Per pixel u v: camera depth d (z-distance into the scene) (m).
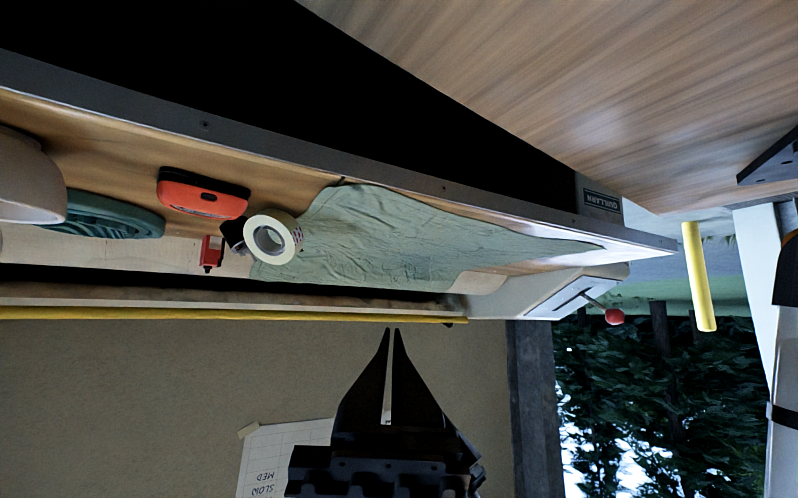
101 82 0.190
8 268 0.520
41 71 0.180
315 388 0.875
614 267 0.660
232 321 0.807
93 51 0.489
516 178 0.785
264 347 0.831
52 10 0.445
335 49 0.493
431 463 0.142
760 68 0.219
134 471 0.691
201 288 0.610
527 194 0.750
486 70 0.214
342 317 0.686
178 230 0.416
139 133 0.203
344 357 0.924
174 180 0.245
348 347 0.934
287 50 0.491
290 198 0.299
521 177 0.771
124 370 0.704
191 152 0.222
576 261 0.563
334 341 0.917
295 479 0.144
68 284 0.529
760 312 2.730
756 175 0.341
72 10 0.443
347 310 0.740
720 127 0.278
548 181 0.703
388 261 0.581
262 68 0.518
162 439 0.716
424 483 0.147
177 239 0.452
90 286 0.539
